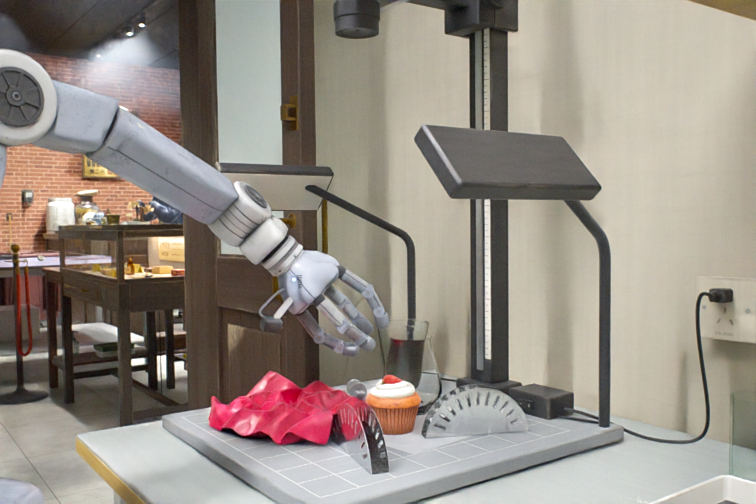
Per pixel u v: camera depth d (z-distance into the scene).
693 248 1.058
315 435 0.934
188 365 2.079
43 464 3.237
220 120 1.749
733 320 0.979
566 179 0.796
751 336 0.960
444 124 1.492
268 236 1.001
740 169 0.997
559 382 1.272
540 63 1.279
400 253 1.630
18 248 4.421
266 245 1.003
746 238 0.994
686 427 1.078
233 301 1.709
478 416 0.972
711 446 0.992
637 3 1.117
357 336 1.021
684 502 0.739
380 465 0.856
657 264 1.107
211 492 0.844
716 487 0.774
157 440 1.049
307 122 1.465
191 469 0.924
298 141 1.460
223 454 0.913
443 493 0.832
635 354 1.144
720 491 0.779
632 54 1.128
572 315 1.243
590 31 1.190
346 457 0.890
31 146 8.238
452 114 1.471
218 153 1.760
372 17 0.998
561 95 1.243
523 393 1.079
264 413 0.987
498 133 0.799
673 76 1.073
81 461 3.272
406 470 0.841
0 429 3.804
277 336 1.572
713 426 1.044
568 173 0.808
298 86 1.452
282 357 1.571
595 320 1.204
